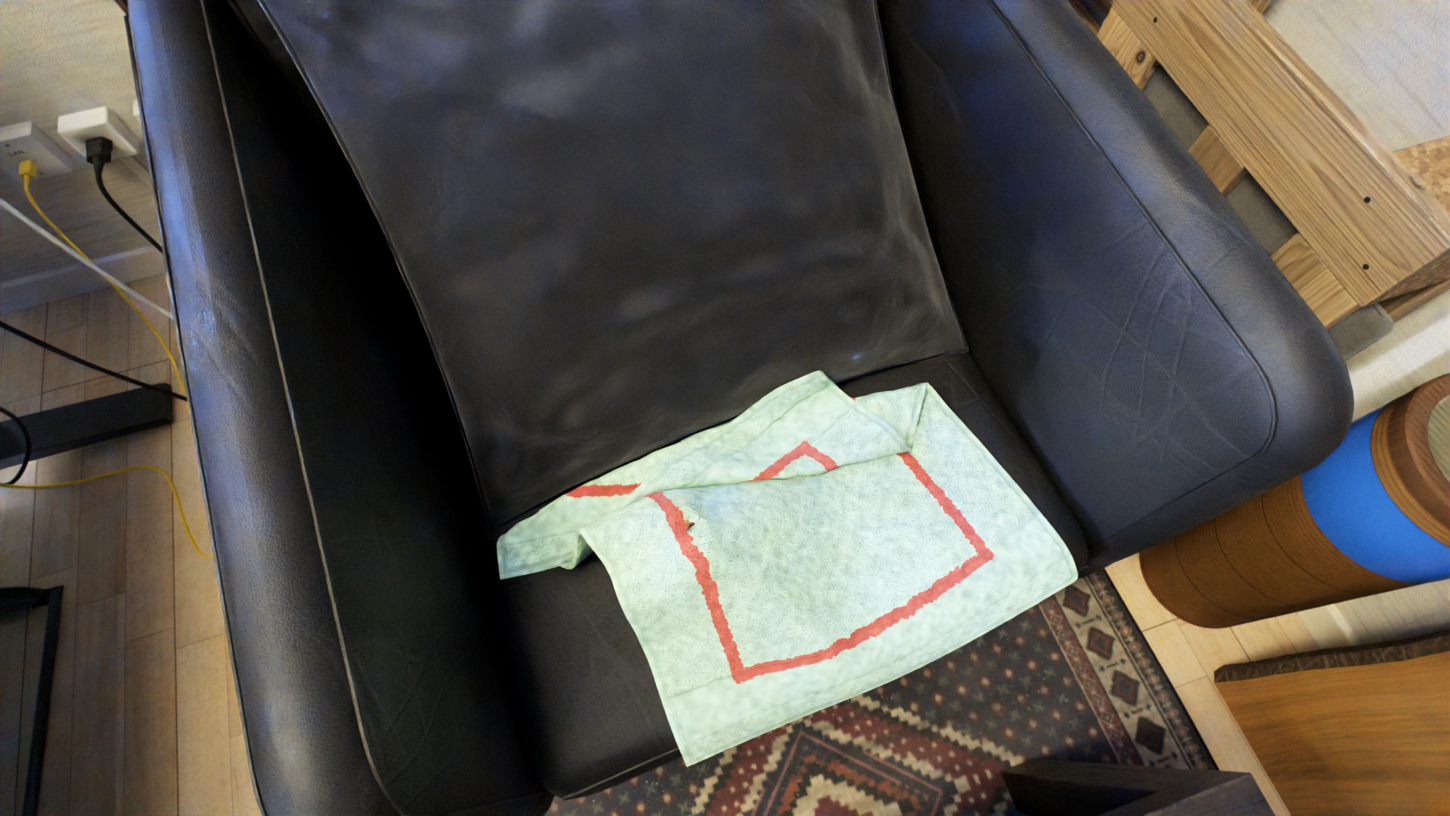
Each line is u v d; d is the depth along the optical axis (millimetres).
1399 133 763
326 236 614
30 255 1215
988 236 674
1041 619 1054
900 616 638
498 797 543
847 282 647
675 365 648
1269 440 475
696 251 621
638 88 588
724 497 628
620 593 571
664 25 583
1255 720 967
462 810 463
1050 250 600
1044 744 986
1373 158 644
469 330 608
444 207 583
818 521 660
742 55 592
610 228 597
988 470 694
